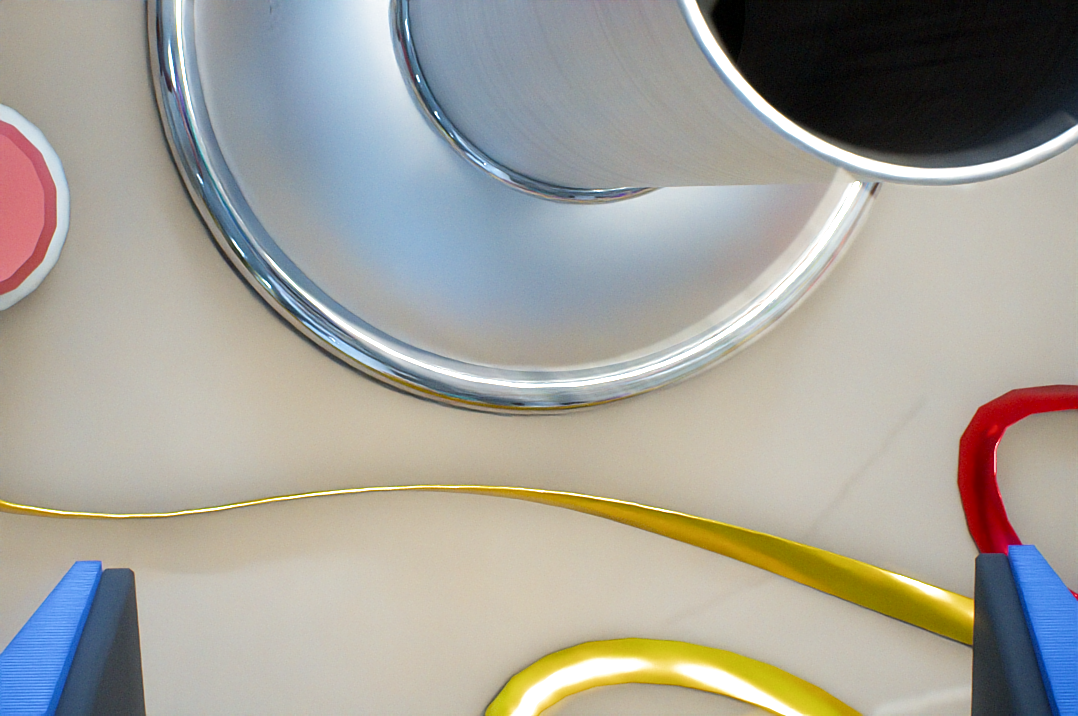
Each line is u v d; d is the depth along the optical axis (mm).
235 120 334
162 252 348
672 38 213
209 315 350
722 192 332
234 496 351
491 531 356
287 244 340
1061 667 172
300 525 353
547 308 333
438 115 322
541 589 358
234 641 352
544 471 357
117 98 347
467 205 327
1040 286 367
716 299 341
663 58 219
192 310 349
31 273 335
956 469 366
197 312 349
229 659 352
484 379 349
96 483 348
